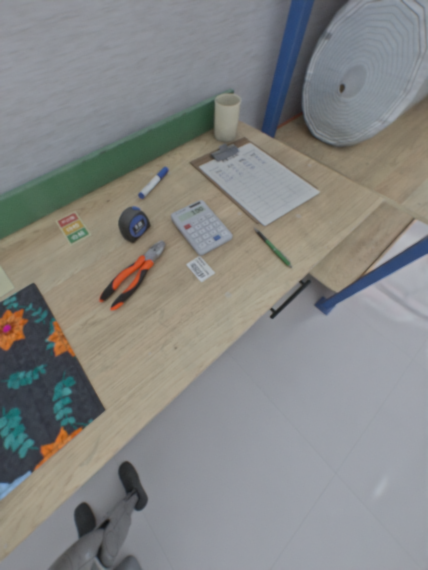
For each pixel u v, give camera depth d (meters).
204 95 0.651
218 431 1.008
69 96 0.448
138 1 0.418
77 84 0.443
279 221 0.500
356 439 0.981
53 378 0.351
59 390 0.343
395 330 1.204
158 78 0.535
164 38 0.487
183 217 0.488
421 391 1.063
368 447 0.967
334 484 0.912
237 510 0.882
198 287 0.426
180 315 0.400
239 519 0.870
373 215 1.416
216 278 0.434
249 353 1.166
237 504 0.891
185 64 0.555
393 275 1.364
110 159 0.533
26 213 0.491
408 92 0.612
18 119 0.421
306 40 0.767
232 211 0.518
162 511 0.886
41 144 0.472
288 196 0.531
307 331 1.213
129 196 0.551
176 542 0.844
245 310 0.401
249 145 0.633
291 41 0.623
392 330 1.204
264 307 0.403
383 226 1.371
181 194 0.549
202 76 0.606
